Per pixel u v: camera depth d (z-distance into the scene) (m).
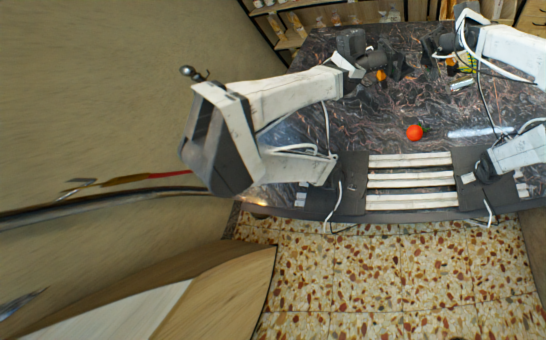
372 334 0.664
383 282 0.815
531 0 1.049
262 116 0.187
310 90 0.267
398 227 1.007
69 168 0.507
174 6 0.701
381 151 0.584
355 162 0.518
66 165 0.504
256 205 0.466
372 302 0.748
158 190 0.520
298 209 0.494
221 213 0.870
